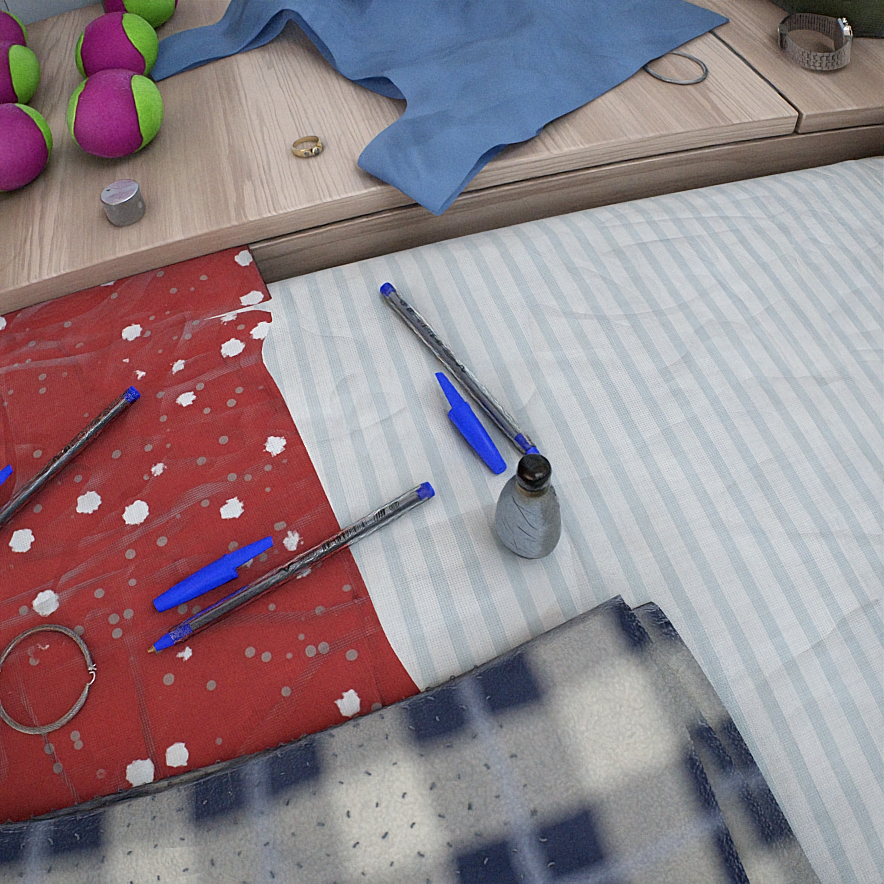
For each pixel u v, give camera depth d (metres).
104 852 0.246
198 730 0.296
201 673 0.310
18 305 0.436
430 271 0.439
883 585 0.317
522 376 0.392
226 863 0.247
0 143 0.438
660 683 0.277
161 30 0.607
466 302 0.423
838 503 0.342
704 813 0.250
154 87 0.473
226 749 0.291
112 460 0.373
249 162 0.479
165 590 0.332
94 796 0.280
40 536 0.349
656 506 0.346
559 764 0.264
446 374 0.395
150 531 0.349
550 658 0.287
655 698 0.274
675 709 0.272
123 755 0.290
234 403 0.390
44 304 0.441
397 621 0.321
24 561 0.342
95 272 0.438
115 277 0.446
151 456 0.373
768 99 0.508
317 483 0.361
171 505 0.357
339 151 0.480
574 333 0.408
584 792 0.258
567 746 0.268
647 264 0.436
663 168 0.507
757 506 0.343
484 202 0.488
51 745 0.291
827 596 0.316
